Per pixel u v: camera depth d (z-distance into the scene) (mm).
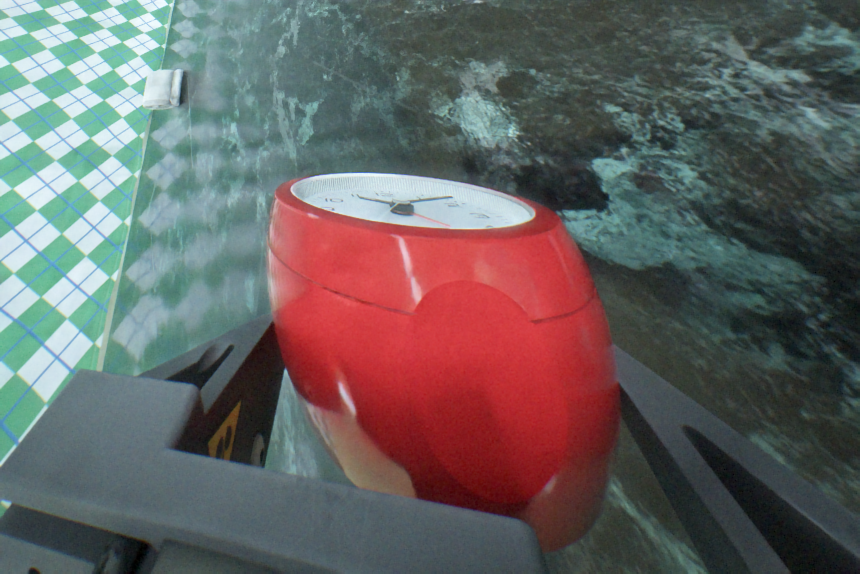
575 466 53
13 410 387
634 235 109
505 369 58
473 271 64
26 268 454
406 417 56
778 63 98
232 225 301
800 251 86
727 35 108
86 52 687
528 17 159
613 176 118
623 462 96
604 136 123
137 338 377
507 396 56
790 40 98
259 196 283
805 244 86
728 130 101
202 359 75
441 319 61
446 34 192
